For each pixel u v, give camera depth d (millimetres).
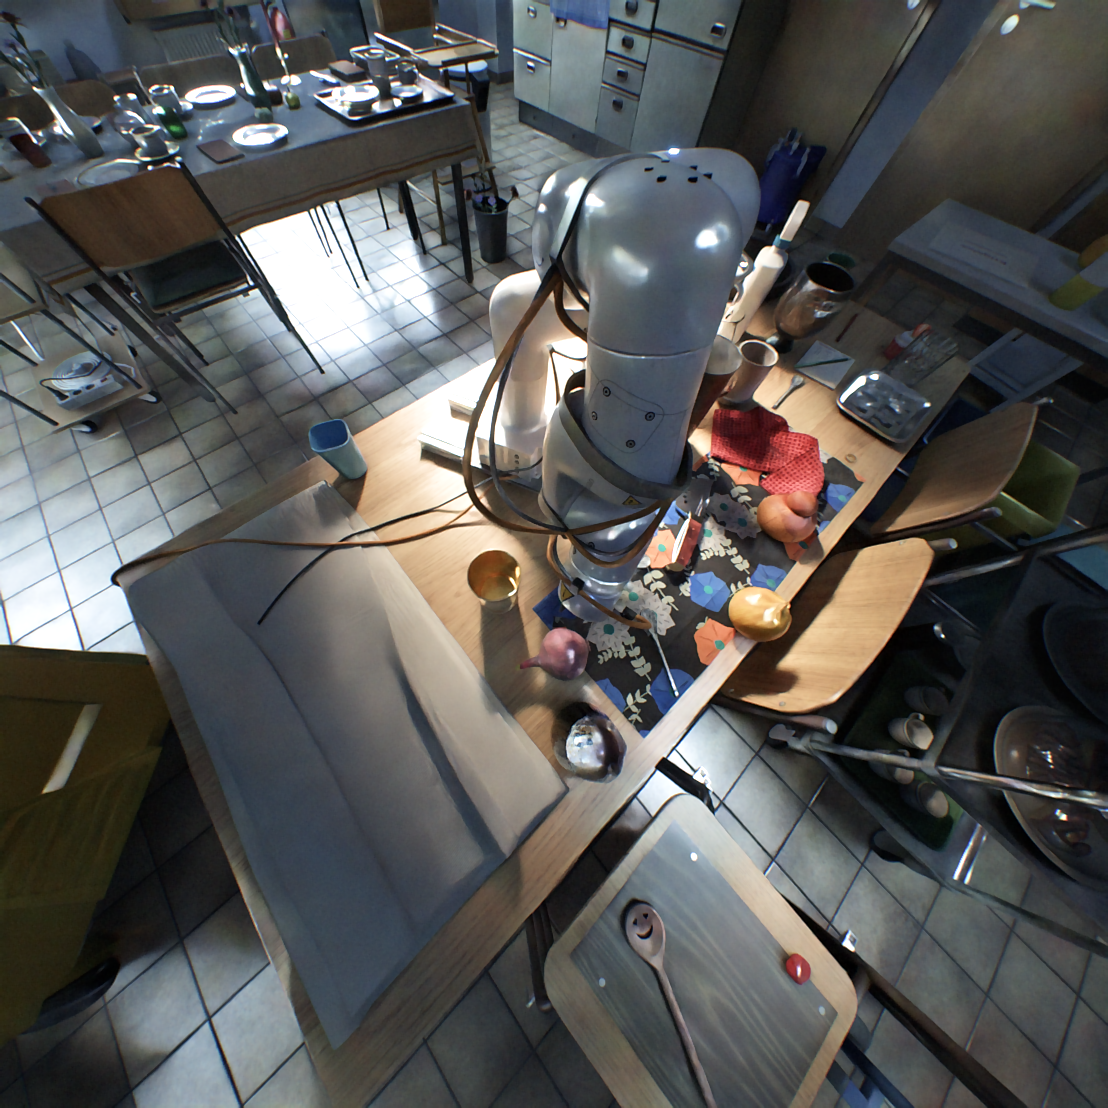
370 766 441
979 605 1149
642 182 154
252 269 1328
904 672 1026
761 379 667
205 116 1328
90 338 1833
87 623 1211
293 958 344
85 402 1496
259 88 1278
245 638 480
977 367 1739
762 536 607
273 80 1517
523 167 2839
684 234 146
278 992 845
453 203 2548
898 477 1180
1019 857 590
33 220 982
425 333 1918
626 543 313
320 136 1268
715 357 560
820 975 518
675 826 595
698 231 146
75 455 1512
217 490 1457
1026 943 913
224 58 1464
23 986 655
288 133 1273
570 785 446
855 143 2142
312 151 1255
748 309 750
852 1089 552
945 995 867
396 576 553
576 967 517
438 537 590
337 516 587
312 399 1688
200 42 2489
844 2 1852
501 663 507
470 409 687
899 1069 809
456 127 1481
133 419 1606
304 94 1448
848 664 470
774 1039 487
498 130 3158
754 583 570
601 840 997
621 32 2275
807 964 509
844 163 2226
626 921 531
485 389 207
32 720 681
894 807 879
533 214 2512
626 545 314
